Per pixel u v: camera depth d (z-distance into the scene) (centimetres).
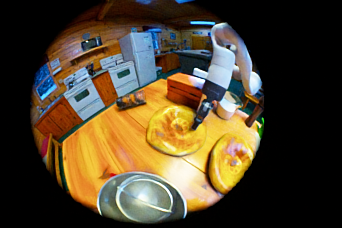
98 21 109.1
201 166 16.4
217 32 9.3
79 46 123.9
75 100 138.1
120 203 7.7
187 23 227.8
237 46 7.3
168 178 16.3
